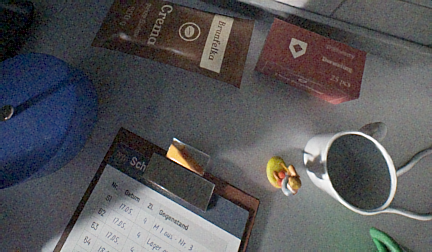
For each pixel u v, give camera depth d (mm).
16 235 343
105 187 361
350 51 367
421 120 397
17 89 358
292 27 386
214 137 392
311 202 353
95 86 430
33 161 319
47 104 349
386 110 405
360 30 404
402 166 370
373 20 386
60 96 354
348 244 332
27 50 461
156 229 339
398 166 370
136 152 380
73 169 376
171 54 401
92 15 491
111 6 467
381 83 424
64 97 353
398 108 406
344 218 344
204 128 398
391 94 416
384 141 385
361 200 307
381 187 302
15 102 350
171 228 339
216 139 391
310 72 354
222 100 416
